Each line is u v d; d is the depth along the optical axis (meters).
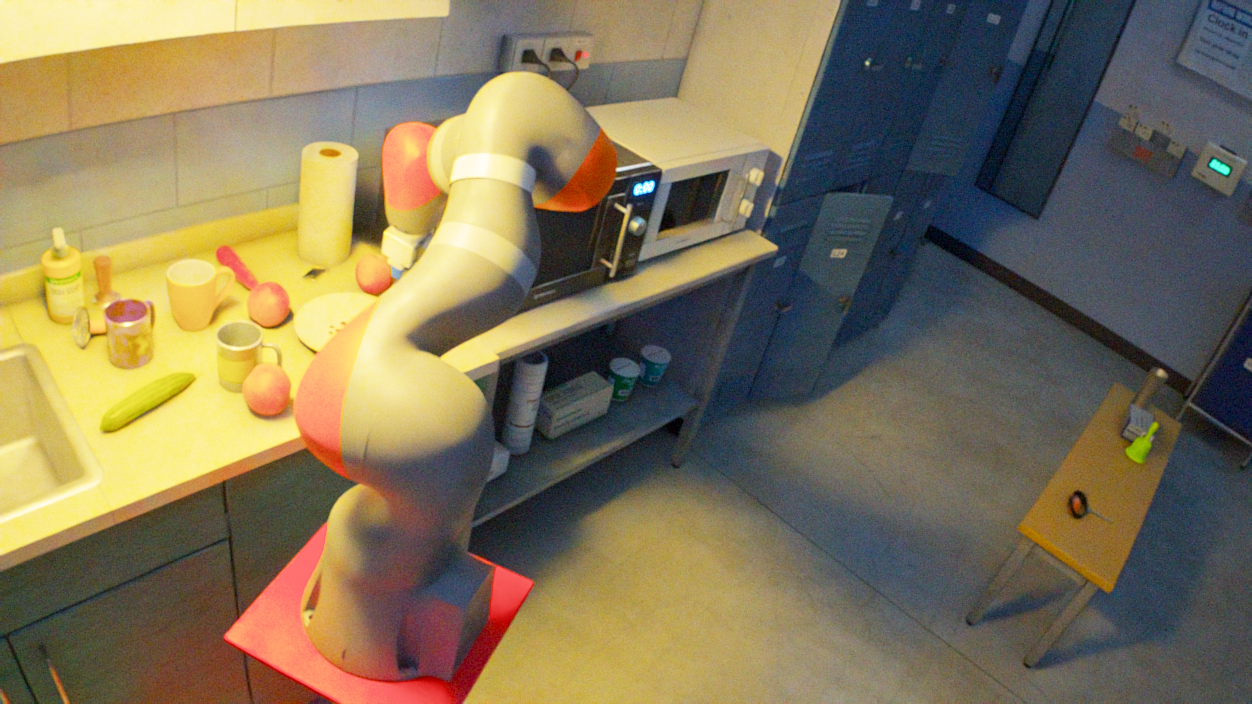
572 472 2.312
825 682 2.269
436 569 1.056
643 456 2.884
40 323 1.344
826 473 3.041
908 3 2.414
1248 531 3.382
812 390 3.466
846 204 2.757
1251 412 3.764
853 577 2.636
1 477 1.272
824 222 2.768
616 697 2.086
